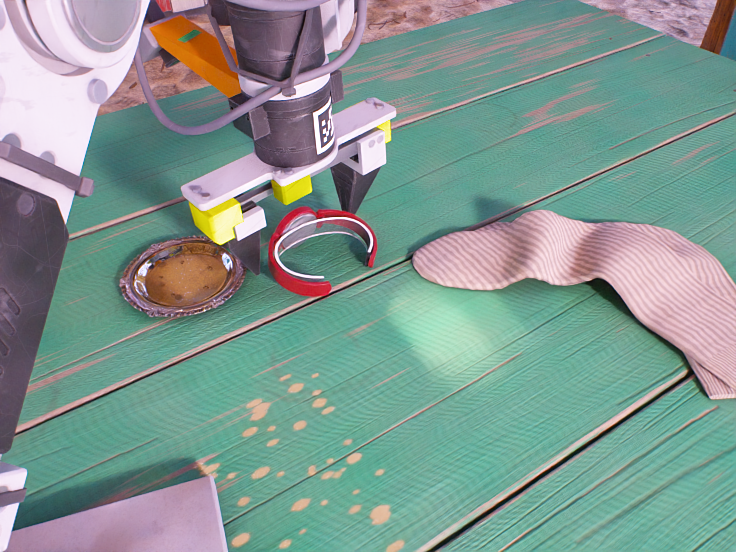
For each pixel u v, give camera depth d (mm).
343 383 439
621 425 413
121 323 483
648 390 433
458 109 724
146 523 352
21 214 194
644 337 468
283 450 401
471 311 489
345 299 499
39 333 211
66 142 212
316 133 435
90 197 602
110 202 596
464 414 420
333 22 429
